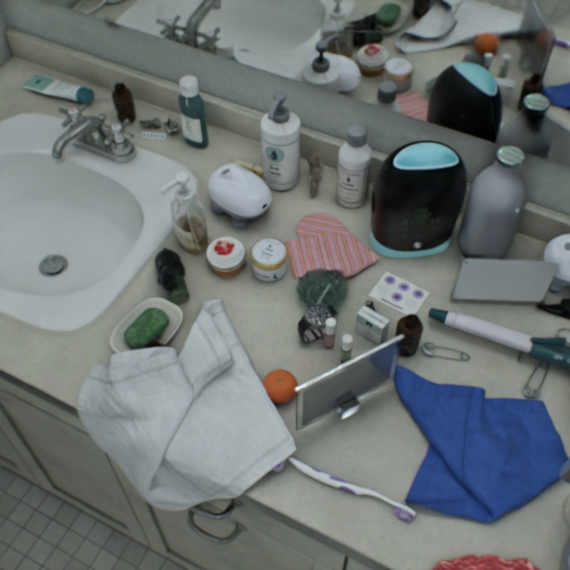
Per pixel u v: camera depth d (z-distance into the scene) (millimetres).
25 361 1164
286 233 1323
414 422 1093
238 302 1230
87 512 1779
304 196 1379
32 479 1806
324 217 1343
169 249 1260
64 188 1502
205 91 1461
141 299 1236
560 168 1194
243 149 1459
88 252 1477
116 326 1181
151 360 1063
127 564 1812
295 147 1313
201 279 1261
